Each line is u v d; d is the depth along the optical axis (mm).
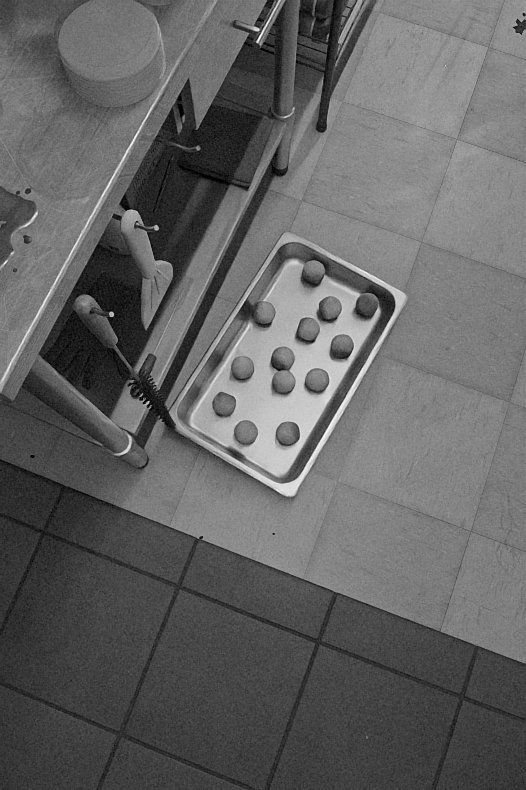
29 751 1292
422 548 1398
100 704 1314
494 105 1658
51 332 1269
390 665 1334
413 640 1345
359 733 1303
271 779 1284
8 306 611
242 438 1406
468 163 1617
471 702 1318
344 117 1647
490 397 1477
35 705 1313
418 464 1441
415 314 1523
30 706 1313
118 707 1313
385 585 1380
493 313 1524
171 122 819
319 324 1515
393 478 1434
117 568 1378
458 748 1296
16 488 1417
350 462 1442
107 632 1347
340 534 1405
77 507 1408
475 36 1709
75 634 1346
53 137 654
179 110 834
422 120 1646
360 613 1358
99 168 645
